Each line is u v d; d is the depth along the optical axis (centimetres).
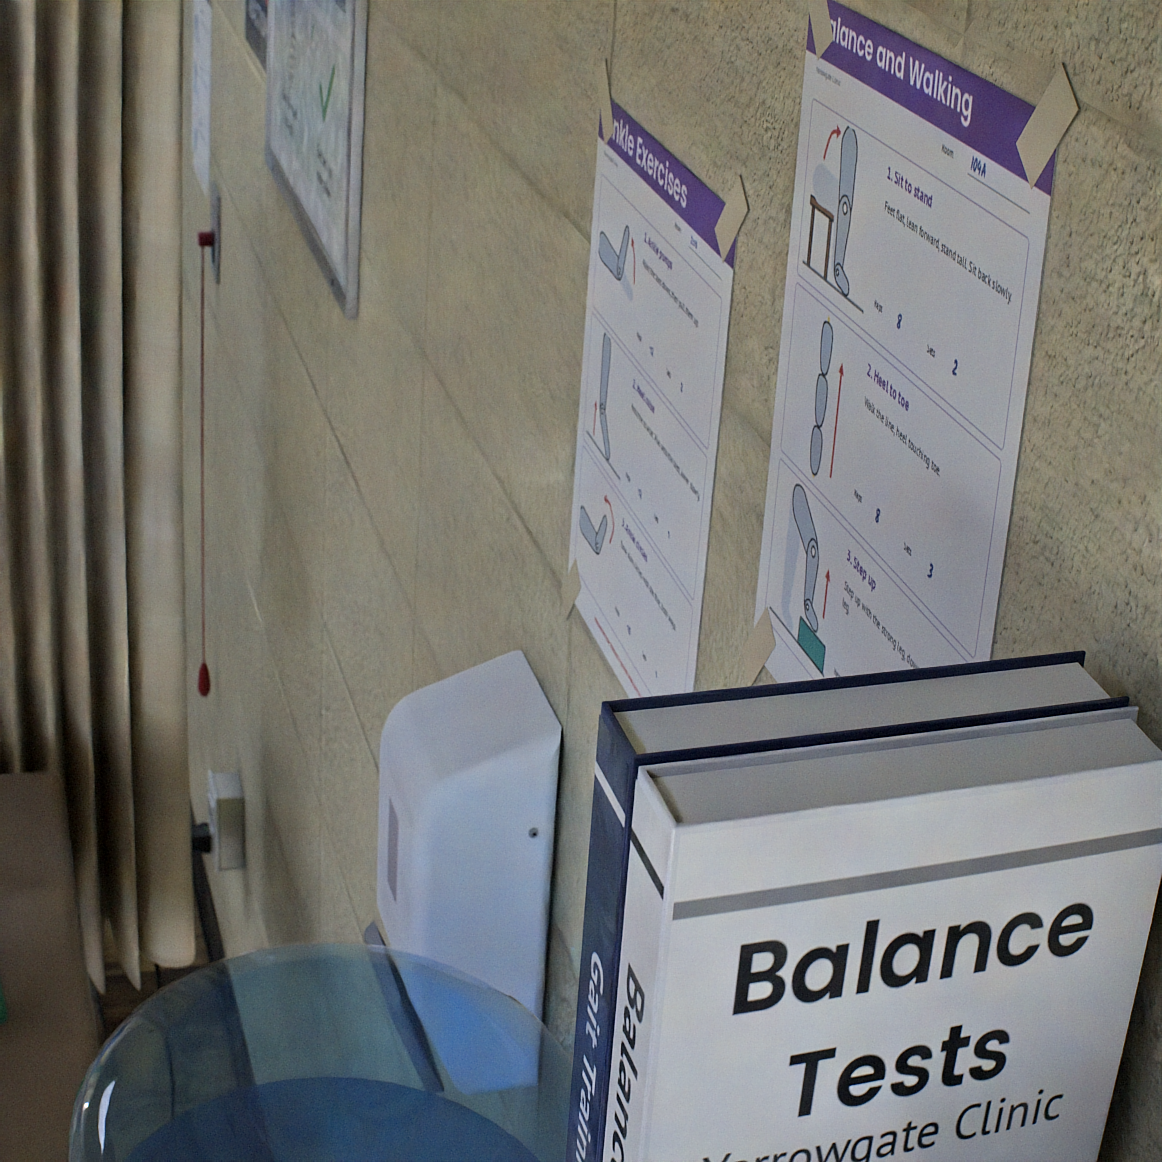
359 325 184.1
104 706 255.2
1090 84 64.6
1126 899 59.7
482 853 128.3
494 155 136.3
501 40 133.1
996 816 56.6
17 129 222.8
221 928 322.8
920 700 60.8
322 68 191.8
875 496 82.4
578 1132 63.2
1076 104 65.4
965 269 73.8
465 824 127.1
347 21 179.0
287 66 211.4
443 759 128.1
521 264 131.3
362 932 200.1
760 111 91.7
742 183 94.2
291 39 208.3
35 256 219.6
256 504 254.2
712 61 97.0
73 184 218.3
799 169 87.7
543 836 129.3
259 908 275.1
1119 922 60.0
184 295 323.1
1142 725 64.1
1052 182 67.3
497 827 127.9
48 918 209.4
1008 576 72.3
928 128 75.8
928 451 77.6
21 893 212.6
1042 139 67.7
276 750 249.5
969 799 56.0
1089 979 60.5
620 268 111.9
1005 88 70.1
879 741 57.9
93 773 246.5
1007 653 72.6
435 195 153.2
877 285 81.0
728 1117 57.7
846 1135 59.6
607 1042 59.8
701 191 99.3
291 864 243.4
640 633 112.1
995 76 70.7
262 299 240.8
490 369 140.2
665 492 106.9
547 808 128.7
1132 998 61.5
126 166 227.8
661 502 107.6
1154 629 63.1
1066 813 57.5
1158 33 60.5
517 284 132.5
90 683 243.8
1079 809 57.6
